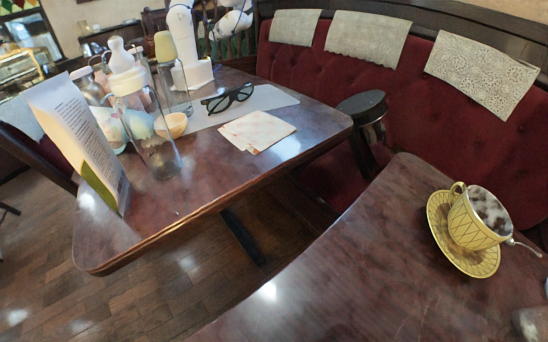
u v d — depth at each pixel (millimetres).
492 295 117
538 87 236
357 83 706
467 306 117
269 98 466
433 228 180
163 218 202
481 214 168
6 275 398
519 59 263
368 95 489
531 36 207
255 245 809
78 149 119
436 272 154
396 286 150
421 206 225
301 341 119
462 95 411
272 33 948
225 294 637
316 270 168
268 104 437
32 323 318
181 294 611
